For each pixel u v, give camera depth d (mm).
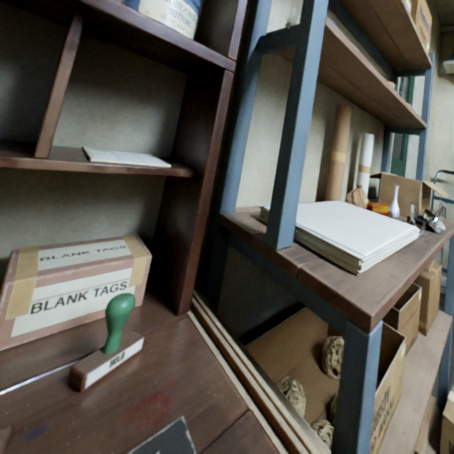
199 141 445
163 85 507
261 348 599
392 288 395
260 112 721
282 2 773
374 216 769
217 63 419
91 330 330
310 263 421
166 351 323
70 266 331
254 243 481
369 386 311
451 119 2804
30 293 295
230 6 463
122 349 293
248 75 632
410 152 2453
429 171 2775
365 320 315
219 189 601
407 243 636
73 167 305
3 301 279
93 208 426
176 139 518
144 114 482
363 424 301
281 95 789
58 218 392
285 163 465
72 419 233
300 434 301
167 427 226
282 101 794
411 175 2407
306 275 387
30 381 259
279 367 658
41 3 310
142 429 237
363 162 1130
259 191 733
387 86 856
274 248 443
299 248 475
